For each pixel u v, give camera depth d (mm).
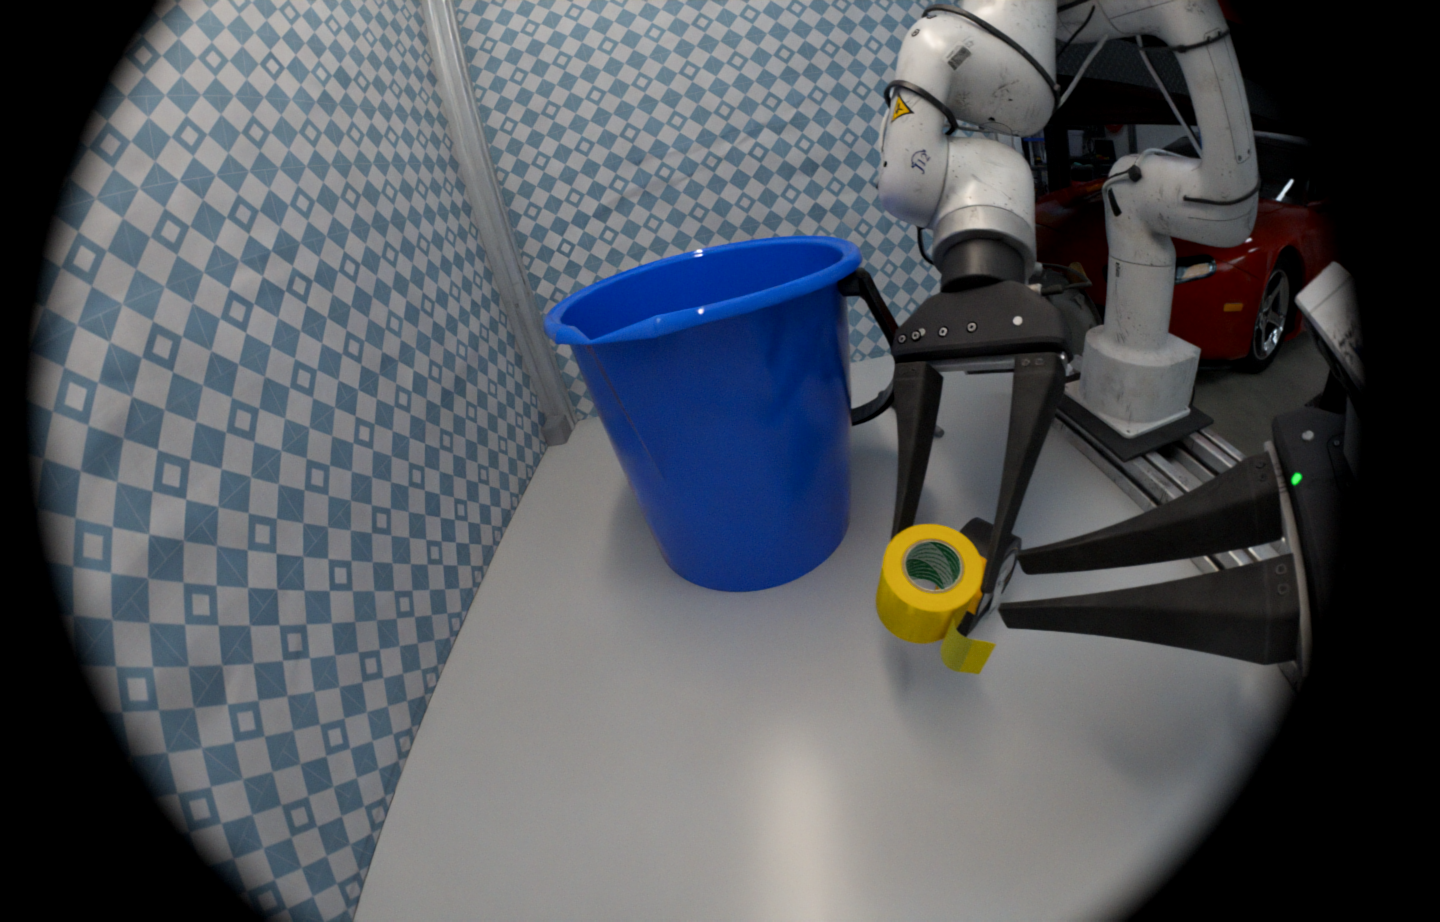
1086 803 148
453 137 569
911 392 284
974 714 237
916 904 141
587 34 541
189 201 176
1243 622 67
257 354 245
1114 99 1006
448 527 452
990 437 497
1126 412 360
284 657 210
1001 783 187
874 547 407
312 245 308
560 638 392
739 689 313
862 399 657
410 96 460
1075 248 1728
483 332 614
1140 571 268
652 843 213
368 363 375
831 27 533
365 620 299
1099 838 124
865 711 269
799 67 565
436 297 507
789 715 283
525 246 687
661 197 658
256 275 246
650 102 593
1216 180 184
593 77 573
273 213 261
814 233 680
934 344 274
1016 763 194
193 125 166
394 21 407
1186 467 328
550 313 367
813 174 639
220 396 208
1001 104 238
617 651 369
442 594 410
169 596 139
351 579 299
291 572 241
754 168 637
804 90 581
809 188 649
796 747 259
